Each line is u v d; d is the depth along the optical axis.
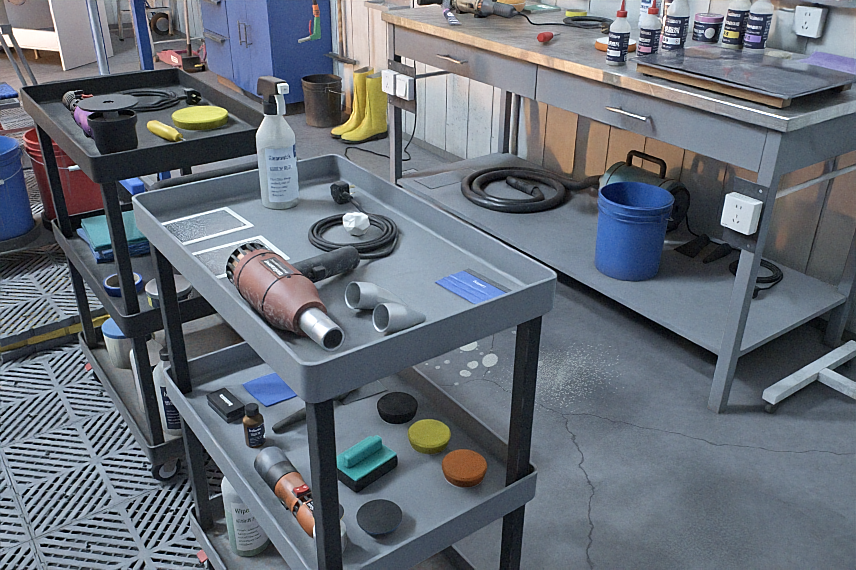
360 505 1.311
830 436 2.250
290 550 1.177
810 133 2.018
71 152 1.701
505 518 1.377
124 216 2.226
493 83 2.755
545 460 2.143
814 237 2.691
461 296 1.180
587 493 2.033
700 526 1.938
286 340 1.071
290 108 4.986
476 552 1.855
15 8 6.551
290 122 4.869
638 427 2.274
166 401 1.984
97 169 1.586
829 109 1.977
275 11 4.671
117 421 2.270
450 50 2.900
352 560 1.208
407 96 3.144
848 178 2.538
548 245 2.881
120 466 2.111
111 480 2.099
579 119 3.422
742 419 2.313
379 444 1.381
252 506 1.284
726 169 2.898
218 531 1.749
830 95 2.077
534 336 1.191
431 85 4.236
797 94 1.918
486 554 1.850
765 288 2.581
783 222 2.765
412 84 3.129
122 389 2.211
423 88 4.303
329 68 5.028
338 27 4.767
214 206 1.480
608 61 2.358
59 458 2.131
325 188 1.568
